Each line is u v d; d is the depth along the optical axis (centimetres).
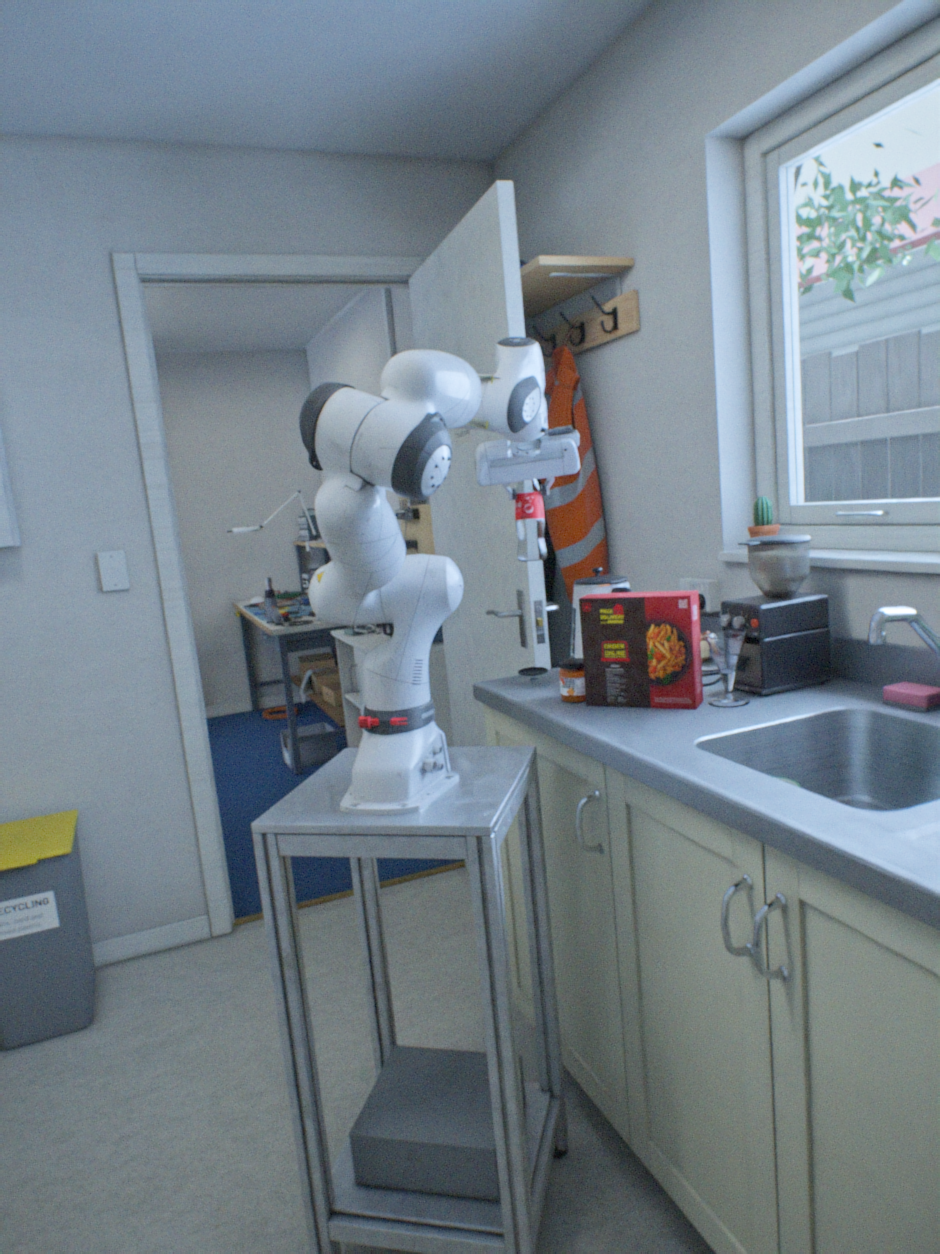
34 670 249.1
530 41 209.2
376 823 130.1
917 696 144.0
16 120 225.2
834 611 171.5
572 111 234.4
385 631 359.8
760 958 108.1
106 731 258.2
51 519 246.4
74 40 190.9
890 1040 96.2
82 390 245.7
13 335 237.9
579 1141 176.0
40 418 242.6
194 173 250.3
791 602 161.2
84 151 239.3
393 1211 144.5
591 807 154.6
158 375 546.3
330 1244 145.9
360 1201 147.2
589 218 234.0
